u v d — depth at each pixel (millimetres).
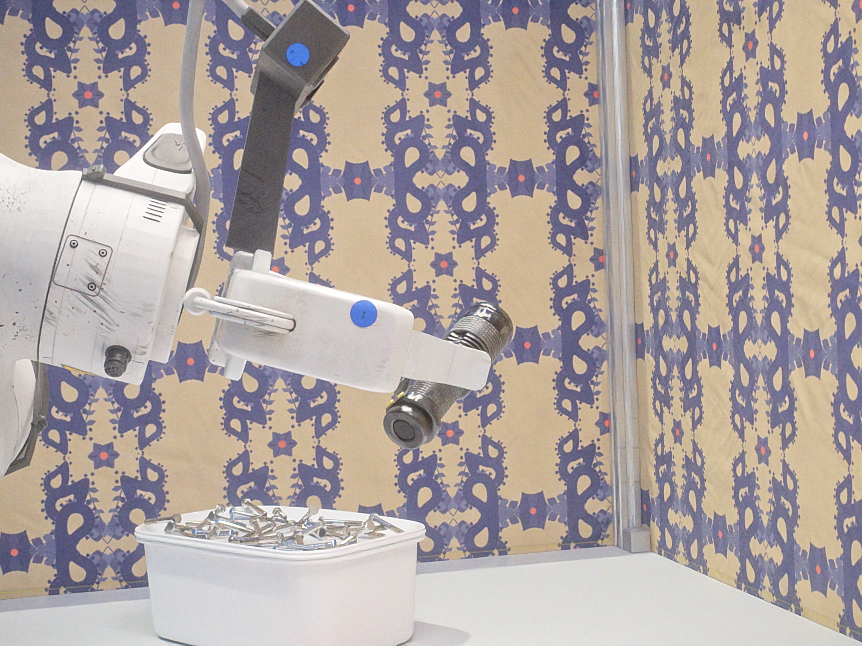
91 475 1632
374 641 1298
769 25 1406
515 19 1756
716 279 1546
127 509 1644
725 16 1497
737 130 1482
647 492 1758
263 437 1683
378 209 1715
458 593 1555
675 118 1631
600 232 1790
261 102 627
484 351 658
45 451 1619
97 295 588
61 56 1616
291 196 1687
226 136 1666
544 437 1775
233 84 1667
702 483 1602
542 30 1765
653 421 1731
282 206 1684
